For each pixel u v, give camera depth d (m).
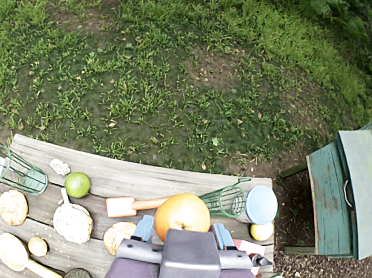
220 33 2.255
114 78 1.608
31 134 1.189
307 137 1.715
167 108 1.549
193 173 0.552
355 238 0.396
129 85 1.570
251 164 1.421
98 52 1.743
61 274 0.323
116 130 1.360
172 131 1.447
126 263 0.089
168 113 1.525
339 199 0.567
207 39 2.171
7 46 1.539
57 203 0.425
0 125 1.150
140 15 2.220
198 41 2.143
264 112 1.756
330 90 2.387
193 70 1.852
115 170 0.512
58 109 1.309
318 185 0.720
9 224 0.340
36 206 0.403
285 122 1.752
